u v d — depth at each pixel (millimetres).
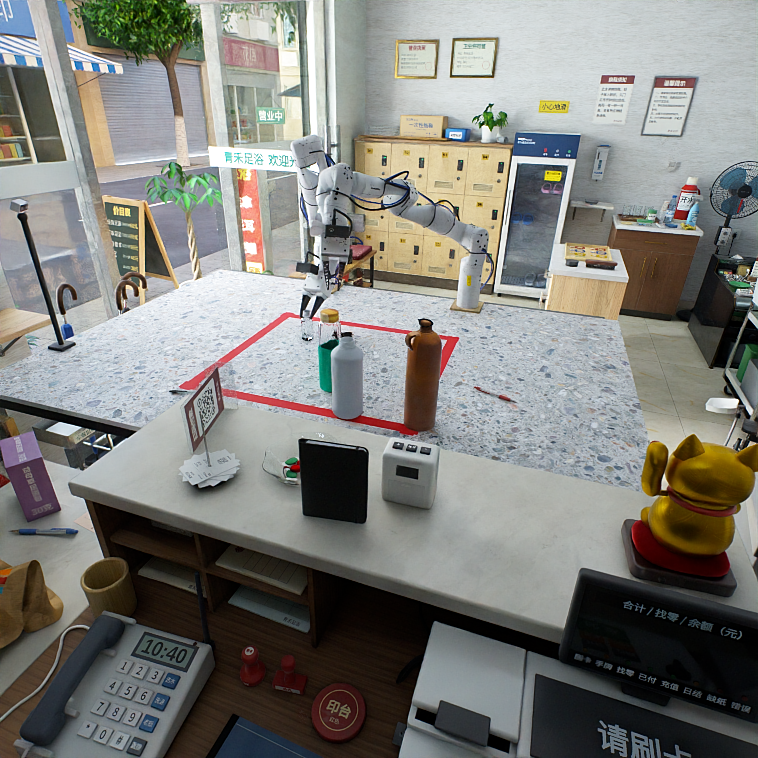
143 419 1339
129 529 929
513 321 2030
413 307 2144
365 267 5234
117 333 1828
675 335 4186
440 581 681
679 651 543
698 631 530
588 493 846
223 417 1023
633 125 4266
